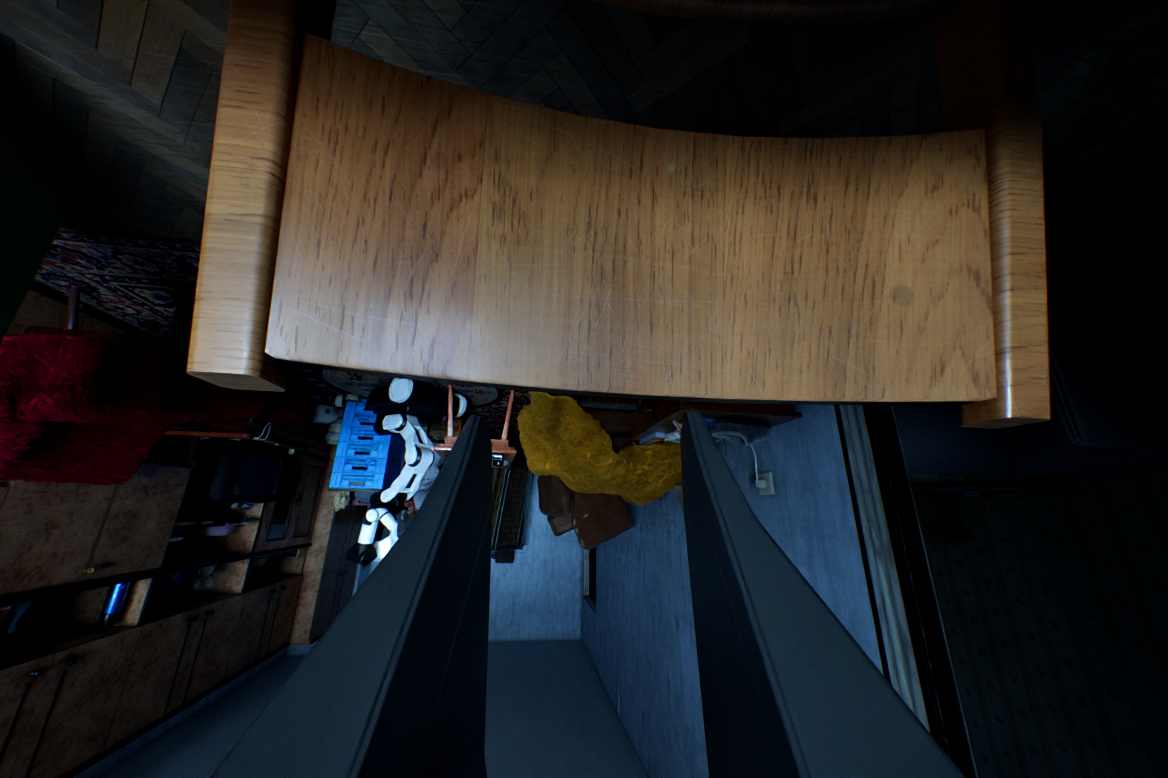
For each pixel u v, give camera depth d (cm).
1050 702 195.7
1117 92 84.3
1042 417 18.4
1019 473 155.5
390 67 17.6
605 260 19.3
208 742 285.3
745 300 19.9
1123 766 171.5
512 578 537.2
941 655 102.7
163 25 76.6
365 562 250.8
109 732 210.7
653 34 76.1
